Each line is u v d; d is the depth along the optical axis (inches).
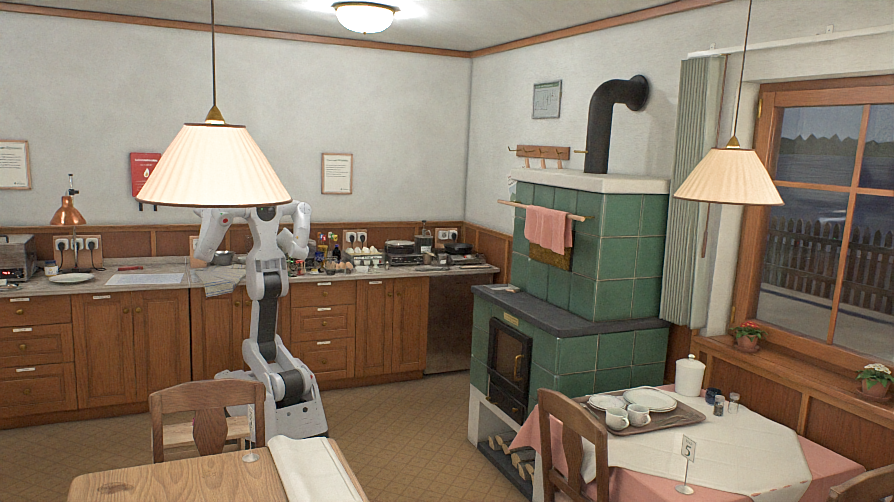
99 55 162.73
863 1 90.83
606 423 93.63
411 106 198.65
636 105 132.87
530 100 172.89
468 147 208.60
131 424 153.21
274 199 58.78
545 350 120.04
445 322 189.16
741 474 82.12
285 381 138.76
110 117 166.25
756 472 82.80
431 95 200.62
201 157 56.25
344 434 152.76
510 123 183.16
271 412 136.64
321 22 161.14
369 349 178.83
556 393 88.38
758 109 112.28
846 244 100.05
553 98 162.42
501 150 188.54
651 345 124.86
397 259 186.38
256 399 89.63
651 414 99.23
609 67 142.26
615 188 115.19
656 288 124.63
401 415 164.58
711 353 117.40
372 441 149.85
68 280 151.71
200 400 86.98
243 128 60.08
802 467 84.62
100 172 167.65
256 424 89.80
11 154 158.76
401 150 199.97
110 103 165.67
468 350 194.17
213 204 54.87
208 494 72.67
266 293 143.29
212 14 58.24
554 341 116.68
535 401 123.62
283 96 182.70
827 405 97.73
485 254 199.78
